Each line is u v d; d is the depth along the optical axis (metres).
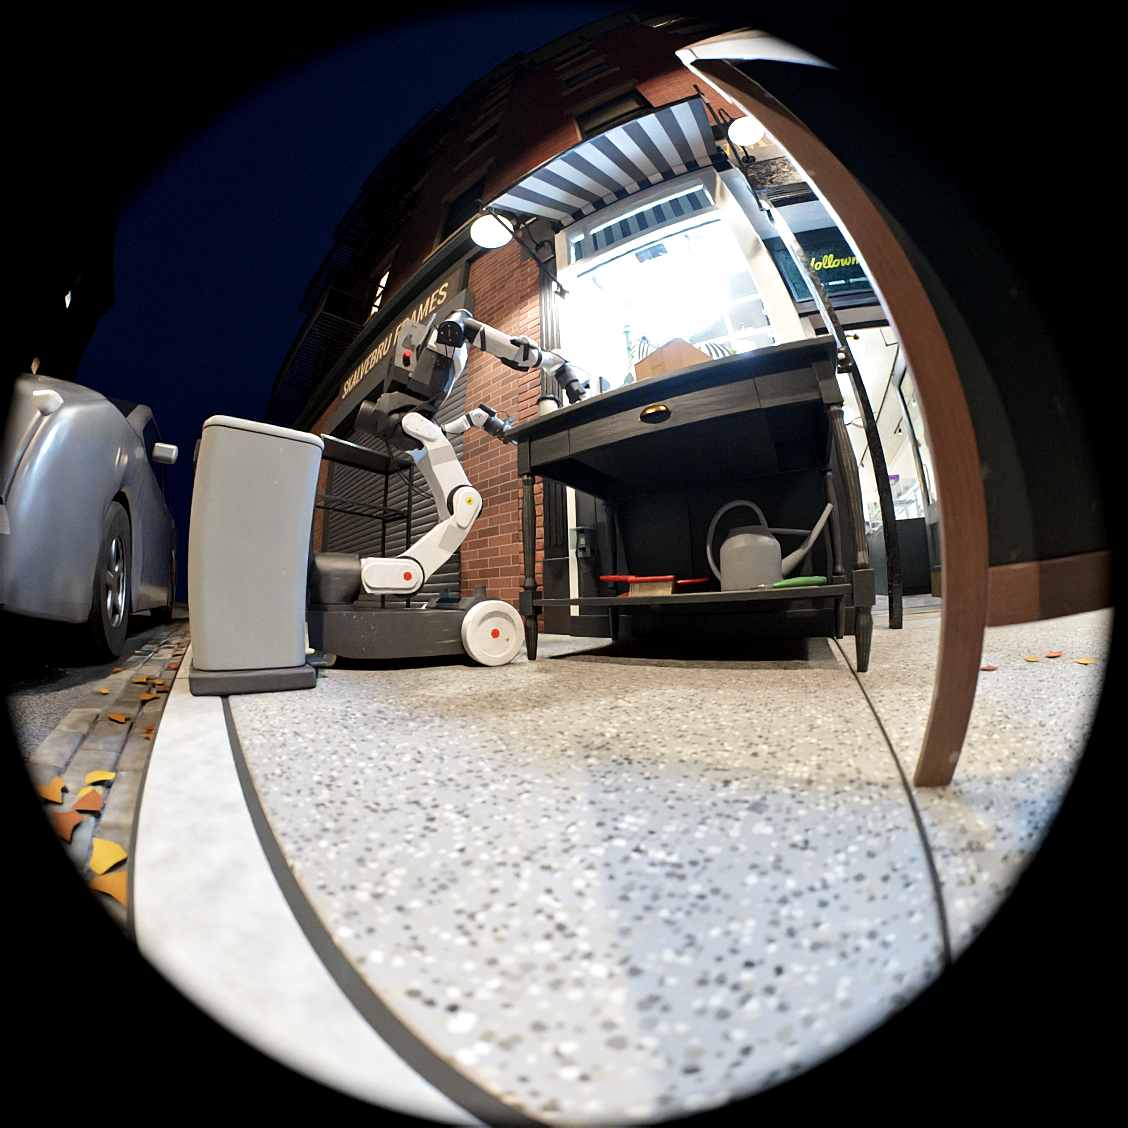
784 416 1.038
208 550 0.538
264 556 0.643
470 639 1.057
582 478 1.560
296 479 0.703
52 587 0.325
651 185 1.735
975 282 0.087
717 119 0.753
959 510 0.160
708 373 0.853
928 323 0.139
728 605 1.446
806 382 0.705
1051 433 0.073
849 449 0.645
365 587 1.069
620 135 1.037
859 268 1.481
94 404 0.441
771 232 1.843
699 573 1.536
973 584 0.156
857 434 5.681
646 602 0.963
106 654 0.694
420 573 1.182
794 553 1.025
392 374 1.171
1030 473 0.101
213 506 0.546
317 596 1.000
